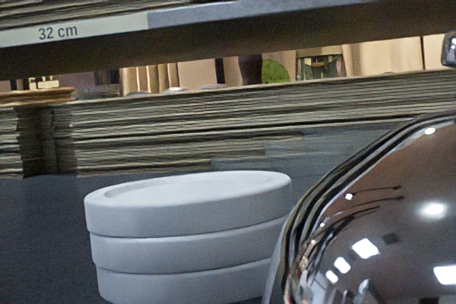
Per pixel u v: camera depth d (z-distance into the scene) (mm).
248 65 1388
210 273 199
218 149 550
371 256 99
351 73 6073
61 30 577
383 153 115
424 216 98
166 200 200
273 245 209
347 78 510
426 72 524
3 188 559
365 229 102
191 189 235
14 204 456
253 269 203
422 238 96
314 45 982
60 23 579
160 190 239
